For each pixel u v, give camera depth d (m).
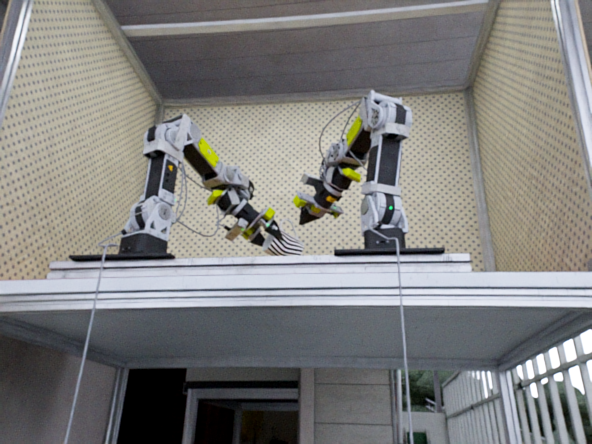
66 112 1.570
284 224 1.997
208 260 1.041
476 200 1.933
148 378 3.465
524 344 1.399
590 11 2.166
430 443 7.482
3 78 1.269
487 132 1.875
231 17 2.200
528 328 1.247
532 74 1.413
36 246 1.410
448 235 1.904
